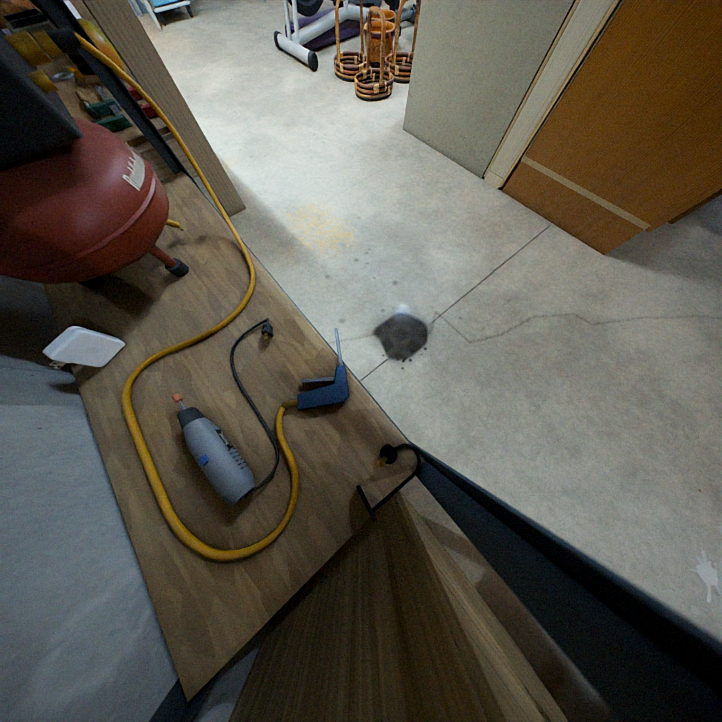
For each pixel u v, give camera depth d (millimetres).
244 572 258
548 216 725
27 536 215
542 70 546
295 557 263
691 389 527
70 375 355
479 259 677
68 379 348
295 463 294
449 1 599
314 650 238
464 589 280
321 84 1085
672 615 54
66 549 230
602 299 620
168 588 254
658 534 426
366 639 204
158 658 233
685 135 456
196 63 1182
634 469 467
